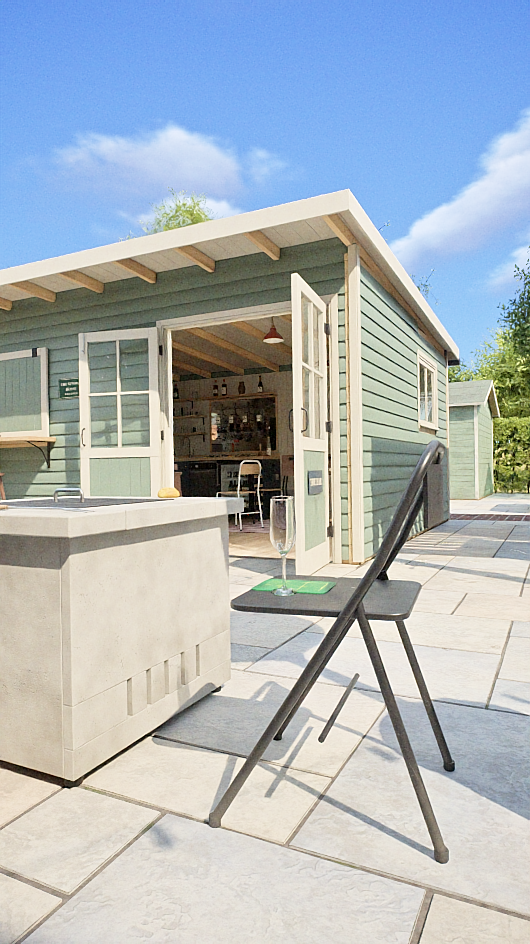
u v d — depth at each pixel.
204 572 1.854
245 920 0.967
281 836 1.187
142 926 0.958
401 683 2.015
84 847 1.163
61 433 5.810
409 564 4.466
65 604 1.355
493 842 1.158
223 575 1.958
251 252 4.862
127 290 5.438
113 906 1.003
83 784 1.399
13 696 1.433
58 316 5.817
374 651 1.141
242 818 1.250
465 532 6.553
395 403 5.521
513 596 3.321
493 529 6.813
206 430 9.651
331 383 4.562
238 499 1.975
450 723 1.696
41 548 1.387
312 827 1.214
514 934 0.929
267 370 9.164
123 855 1.136
